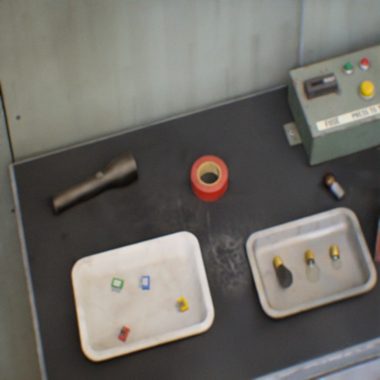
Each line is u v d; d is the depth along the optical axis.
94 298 1.677
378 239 1.665
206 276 1.696
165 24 1.764
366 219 1.745
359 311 1.652
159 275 1.696
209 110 1.882
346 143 1.795
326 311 1.654
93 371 1.612
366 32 1.911
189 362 1.615
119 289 1.680
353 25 1.891
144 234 1.744
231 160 1.820
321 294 1.666
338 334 1.632
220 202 1.773
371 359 1.642
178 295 1.674
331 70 1.838
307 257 1.686
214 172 1.805
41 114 1.807
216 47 1.828
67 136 1.856
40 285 1.698
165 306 1.664
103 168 1.820
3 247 1.984
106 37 1.744
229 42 1.830
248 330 1.641
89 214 1.770
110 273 1.700
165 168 1.816
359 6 1.866
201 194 1.770
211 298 1.674
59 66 1.753
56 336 1.647
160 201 1.779
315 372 1.623
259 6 1.799
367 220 1.744
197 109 1.908
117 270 1.702
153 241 1.704
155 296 1.675
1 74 1.729
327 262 1.698
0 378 2.229
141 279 1.689
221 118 1.871
